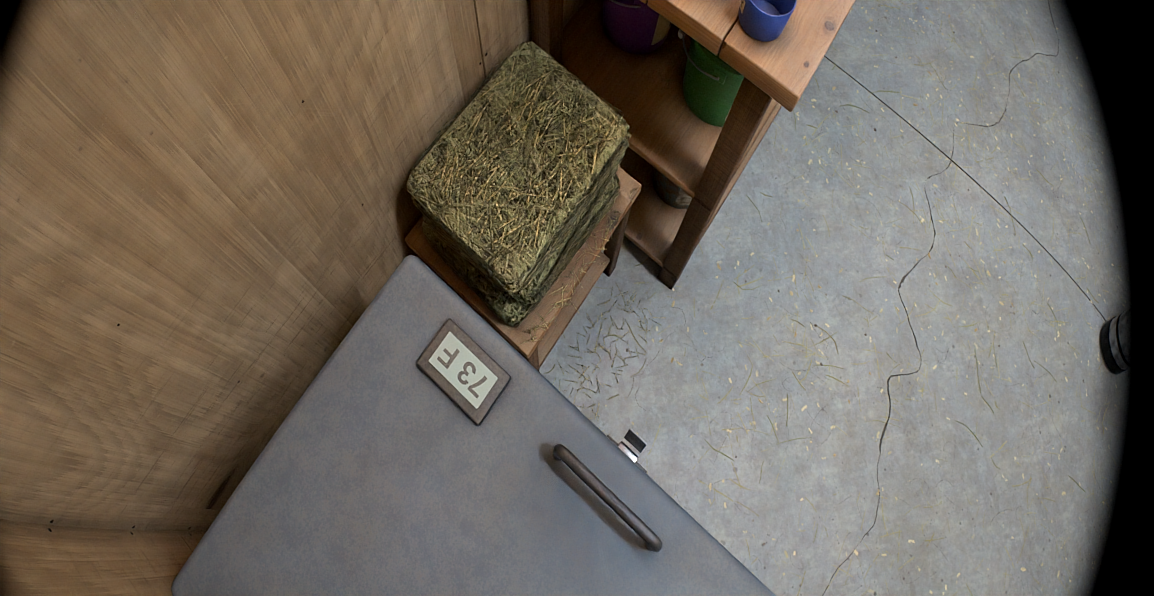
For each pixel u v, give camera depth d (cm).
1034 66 196.8
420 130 113.9
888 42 198.0
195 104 65.6
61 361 65.4
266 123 77.8
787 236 177.4
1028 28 202.4
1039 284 171.9
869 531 153.4
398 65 96.8
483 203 105.5
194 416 97.3
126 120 58.2
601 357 168.2
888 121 188.7
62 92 49.4
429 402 78.3
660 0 92.3
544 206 105.6
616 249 157.2
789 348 167.9
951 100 191.3
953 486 155.8
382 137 104.1
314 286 110.5
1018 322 168.6
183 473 102.6
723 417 162.9
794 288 172.8
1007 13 204.0
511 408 77.9
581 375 166.6
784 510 155.7
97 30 49.6
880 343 167.7
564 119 109.6
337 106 89.0
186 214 73.4
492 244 103.6
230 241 83.7
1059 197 180.8
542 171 106.9
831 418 162.1
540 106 110.8
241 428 113.3
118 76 54.5
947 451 158.5
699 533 73.4
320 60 80.4
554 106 110.6
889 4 203.1
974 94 192.2
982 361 165.5
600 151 108.4
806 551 152.6
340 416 78.0
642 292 173.3
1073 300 170.2
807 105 190.4
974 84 193.4
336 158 95.8
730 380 165.7
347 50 84.1
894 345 167.5
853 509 155.1
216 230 80.0
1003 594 146.8
